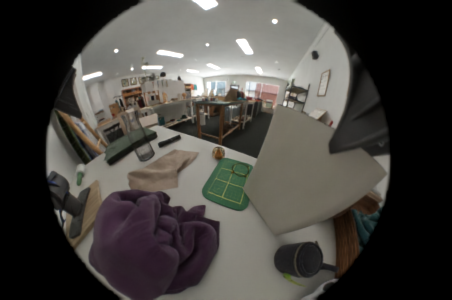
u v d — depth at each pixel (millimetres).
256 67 3701
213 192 226
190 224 122
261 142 2121
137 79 3247
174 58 2590
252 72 4844
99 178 200
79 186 129
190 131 2520
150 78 1733
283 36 830
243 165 311
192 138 470
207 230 125
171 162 307
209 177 266
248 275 77
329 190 52
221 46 1955
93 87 1313
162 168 282
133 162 301
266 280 63
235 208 192
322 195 59
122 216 61
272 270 76
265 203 156
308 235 112
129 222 50
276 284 51
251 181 192
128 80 2829
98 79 1271
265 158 142
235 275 80
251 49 1928
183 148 391
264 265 88
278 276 63
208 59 3180
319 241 88
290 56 1584
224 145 1931
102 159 295
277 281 55
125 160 307
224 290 57
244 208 191
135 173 225
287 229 104
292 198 99
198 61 3370
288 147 99
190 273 62
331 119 639
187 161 321
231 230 154
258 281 64
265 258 99
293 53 1346
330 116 658
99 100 1904
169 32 926
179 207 172
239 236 143
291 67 2354
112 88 2243
